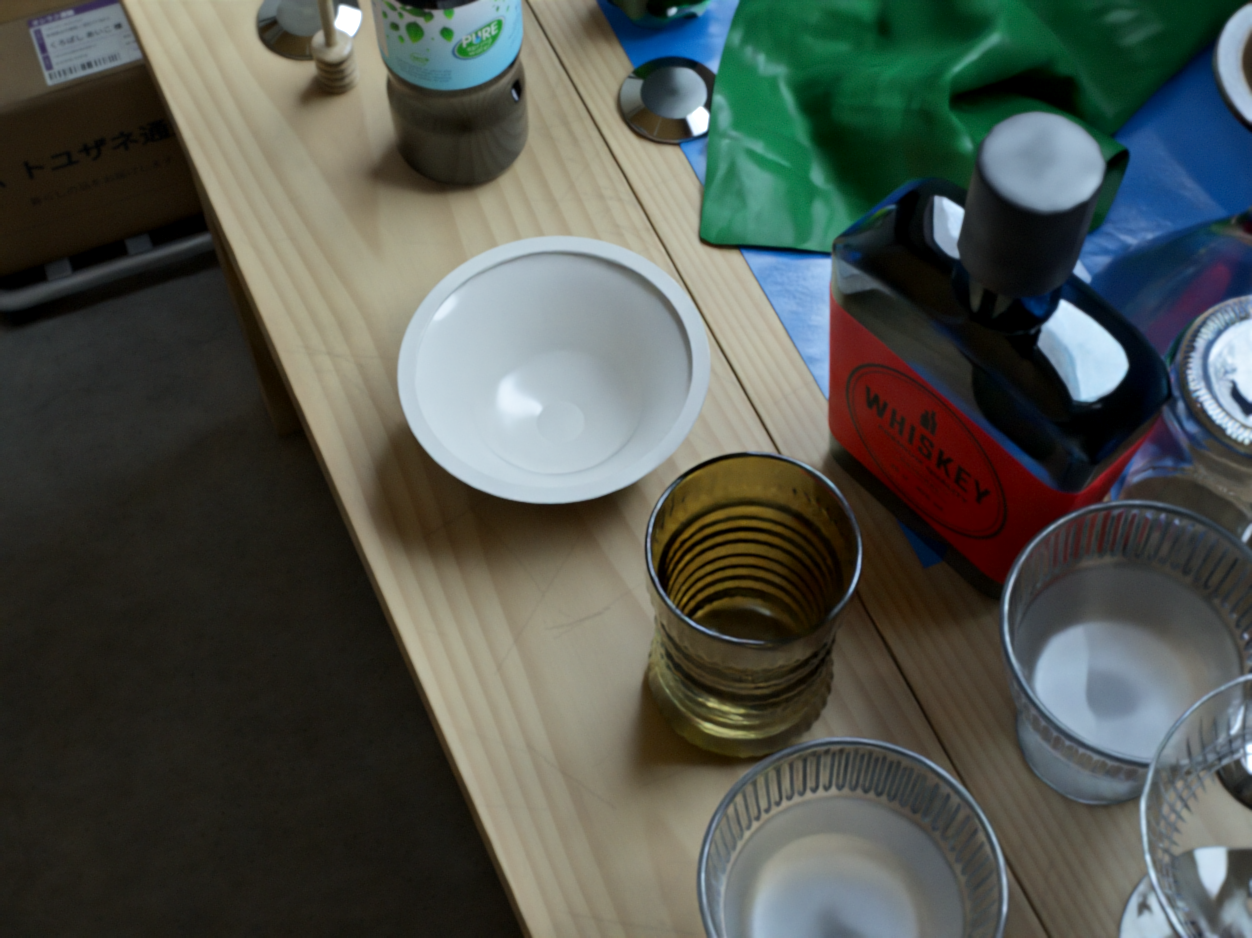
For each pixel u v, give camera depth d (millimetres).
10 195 1792
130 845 1669
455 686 850
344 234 958
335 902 1646
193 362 1887
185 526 1808
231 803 1686
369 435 907
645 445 855
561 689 849
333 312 938
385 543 882
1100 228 957
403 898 1648
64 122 1742
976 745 837
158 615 1767
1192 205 963
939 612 865
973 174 695
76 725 1719
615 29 1015
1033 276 711
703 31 1014
